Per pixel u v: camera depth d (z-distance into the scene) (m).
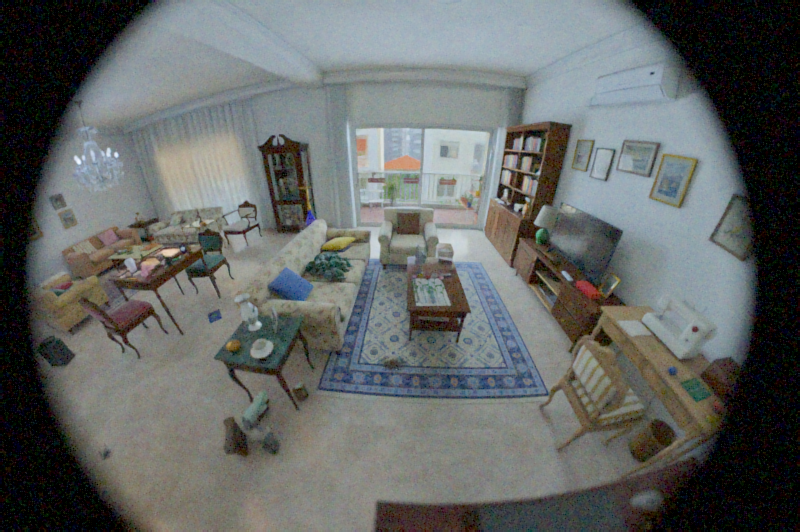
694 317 0.857
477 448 1.289
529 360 1.875
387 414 1.520
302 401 1.586
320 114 3.829
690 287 1.062
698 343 0.819
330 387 1.695
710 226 0.908
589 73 1.784
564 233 2.291
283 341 1.371
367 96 3.631
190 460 1.109
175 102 3.219
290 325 1.499
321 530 0.903
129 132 3.855
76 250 2.890
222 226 4.621
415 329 2.045
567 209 2.222
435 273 2.380
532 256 2.632
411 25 1.814
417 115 3.759
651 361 0.945
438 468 1.200
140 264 1.976
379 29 1.902
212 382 1.652
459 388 1.682
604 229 1.704
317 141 4.101
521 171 3.122
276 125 3.947
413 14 1.606
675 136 1.063
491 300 2.660
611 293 1.717
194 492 0.954
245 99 3.666
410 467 1.211
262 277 1.800
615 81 1.345
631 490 0.478
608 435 1.218
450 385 1.709
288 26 1.675
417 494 1.077
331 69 3.086
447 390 1.672
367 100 3.669
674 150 1.096
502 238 3.612
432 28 1.856
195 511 0.867
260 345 1.302
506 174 3.704
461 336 2.168
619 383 0.817
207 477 1.046
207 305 2.555
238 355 1.253
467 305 1.912
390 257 3.172
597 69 1.660
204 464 1.108
